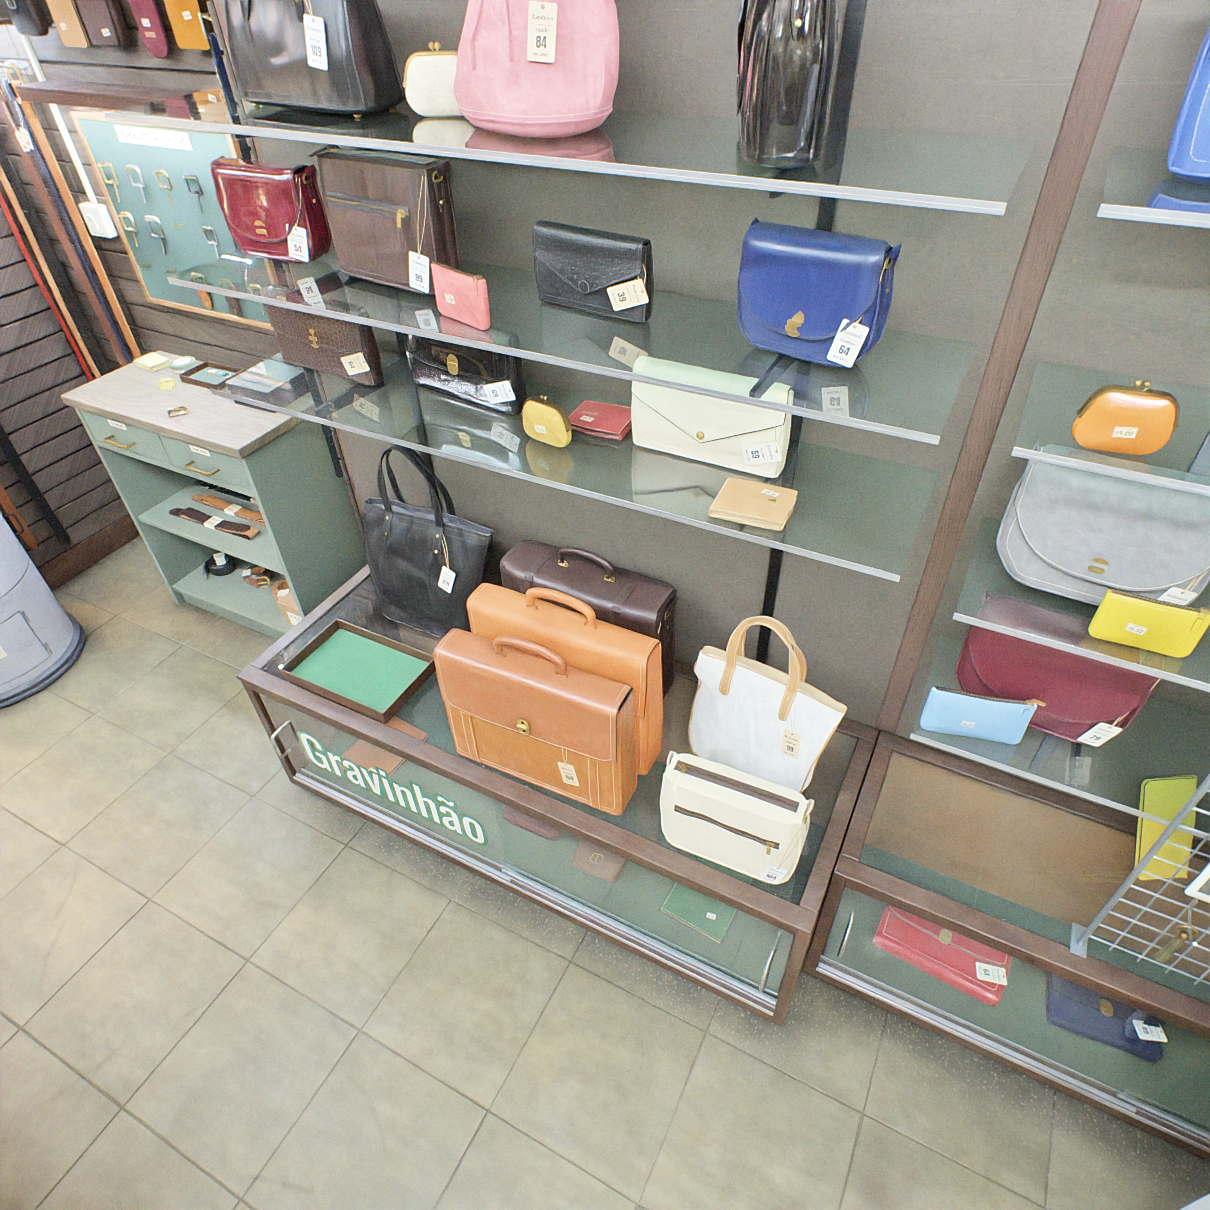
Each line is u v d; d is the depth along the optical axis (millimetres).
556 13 927
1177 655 1009
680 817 1387
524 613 1461
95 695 2447
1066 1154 1500
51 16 1849
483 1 942
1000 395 1146
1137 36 854
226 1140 1548
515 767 1555
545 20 932
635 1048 1656
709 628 1709
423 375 1472
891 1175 1481
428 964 1798
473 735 1544
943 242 1058
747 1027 1683
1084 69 893
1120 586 1032
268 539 2407
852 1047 1649
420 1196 1473
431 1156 1520
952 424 1199
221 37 1389
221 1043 1681
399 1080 1620
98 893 1947
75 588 2843
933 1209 1442
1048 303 1044
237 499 2576
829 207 1090
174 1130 1563
